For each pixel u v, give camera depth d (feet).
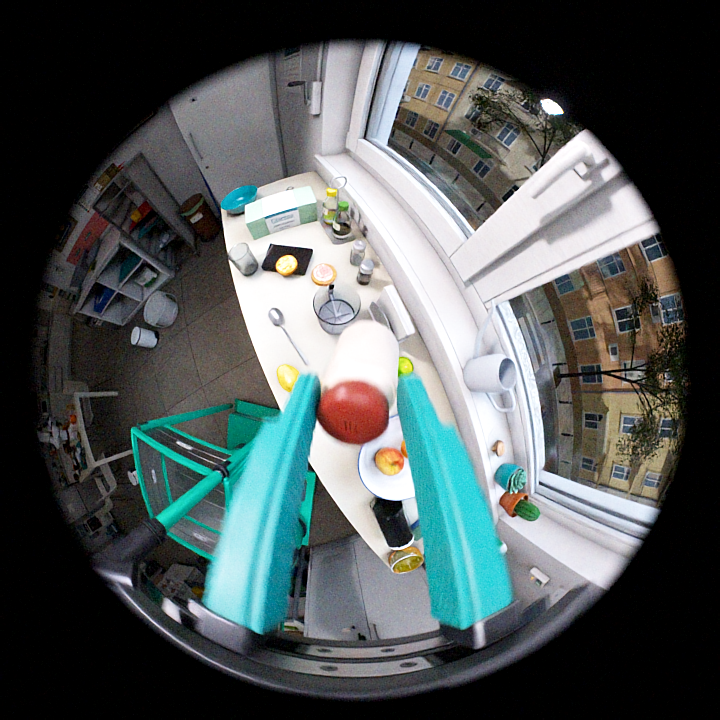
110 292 2.044
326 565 3.329
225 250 4.319
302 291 1.661
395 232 1.374
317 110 0.629
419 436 0.238
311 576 2.967
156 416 3.782
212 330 4.222
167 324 3.844
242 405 3.819
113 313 2.726
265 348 1.598
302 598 2.986
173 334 4.012
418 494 0.206
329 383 0.374
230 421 3.542
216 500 1.589
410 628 1.024
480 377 1.169
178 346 4.034
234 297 4.338
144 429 1.169
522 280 0.811
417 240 1.396
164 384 3.903
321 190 1.738
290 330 1.634
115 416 3.295
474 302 1.317
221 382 4.211
